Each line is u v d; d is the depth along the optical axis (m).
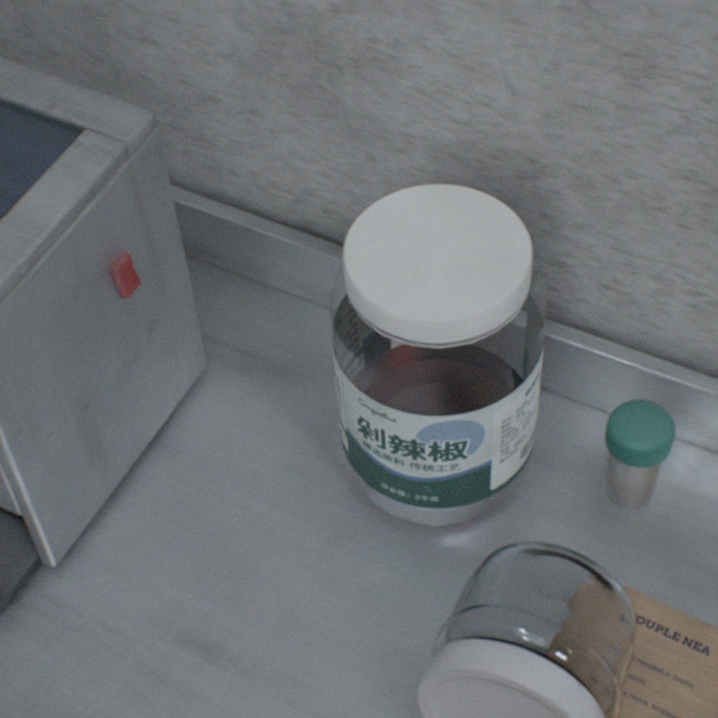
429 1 0.825
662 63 0.777
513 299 0.802
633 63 0.786
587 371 0.970
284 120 0.963
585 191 0.873
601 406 0.990
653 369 0.939
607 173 0.854
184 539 0.944
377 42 0.868
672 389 0.940
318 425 0.998
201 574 0.927
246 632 0.899
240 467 0.979
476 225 0.834
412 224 0.837
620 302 0.931
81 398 0.878
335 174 0.977
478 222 0.835
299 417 1.003
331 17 0.872
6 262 0.769
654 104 0.800
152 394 0.962
